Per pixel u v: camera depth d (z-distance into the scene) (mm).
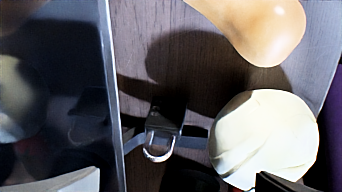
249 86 354
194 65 365
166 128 372
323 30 283
